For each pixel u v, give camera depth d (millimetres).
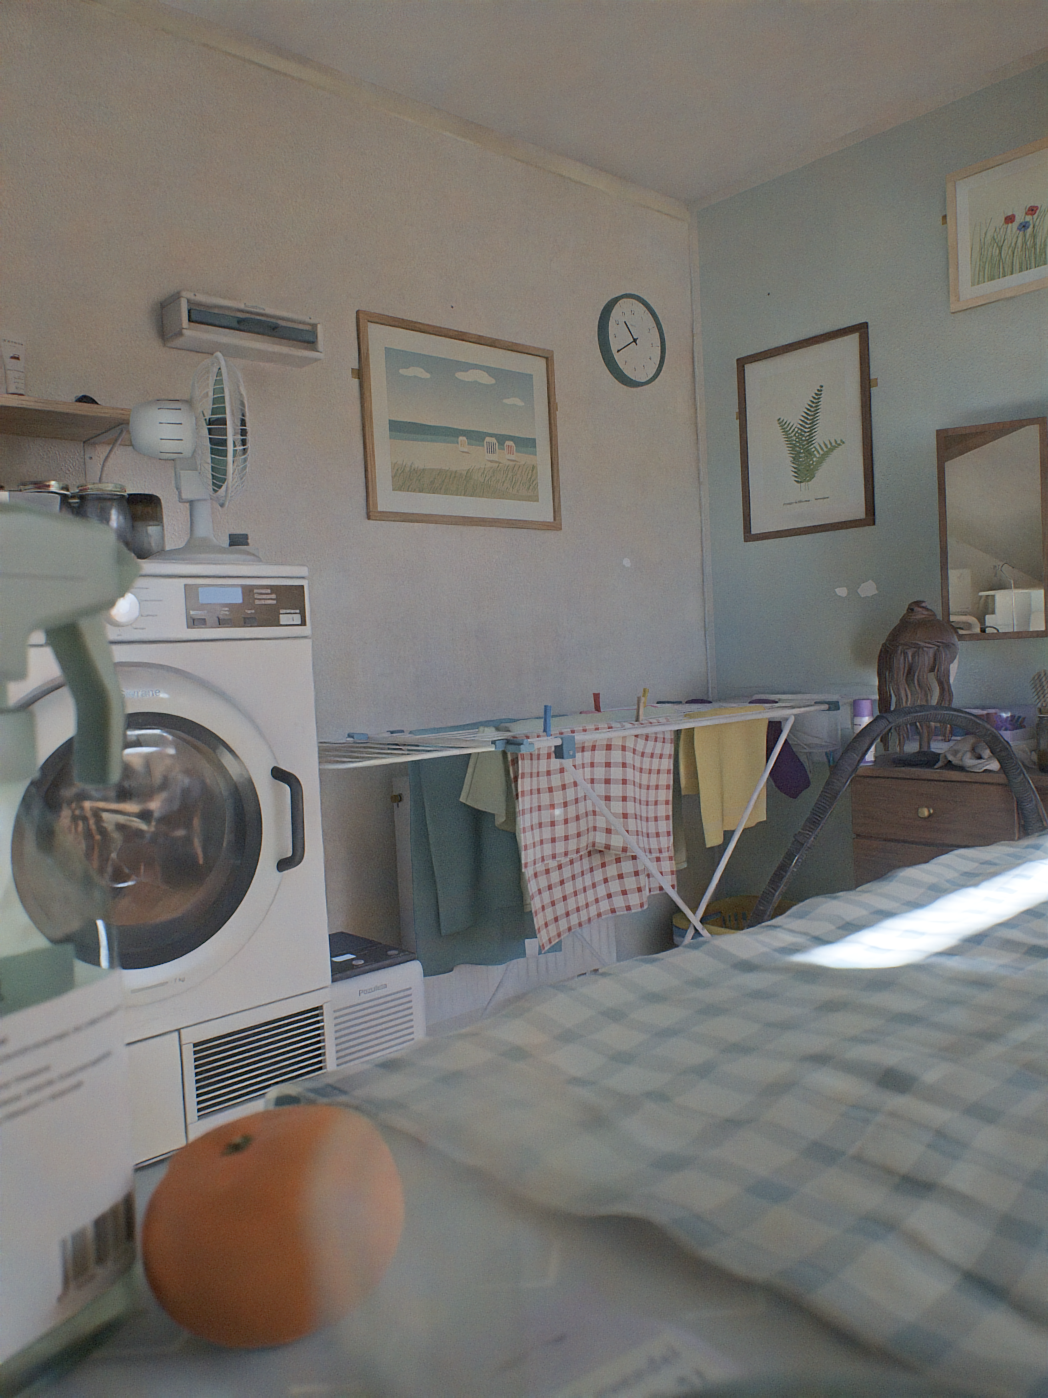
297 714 1639
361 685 2478
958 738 2496
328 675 2419
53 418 1854
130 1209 289
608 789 2186
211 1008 1544
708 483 3286
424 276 2602
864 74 2574
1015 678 2638
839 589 2978
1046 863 750
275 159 2331
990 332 2628
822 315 2962
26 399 1774
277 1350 274
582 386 2969
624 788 2188
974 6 2316
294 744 1635
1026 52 2511
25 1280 257
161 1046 1494
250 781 1542
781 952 582
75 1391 263
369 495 2473
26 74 1984
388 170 2531
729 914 3162
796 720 3000
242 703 1577
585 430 2977
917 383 2774
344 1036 1902
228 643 1562
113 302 2092
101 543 289
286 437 2348
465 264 2689
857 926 632
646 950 3145
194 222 2205
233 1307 260
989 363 2634
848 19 2341
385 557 2524
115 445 1966
